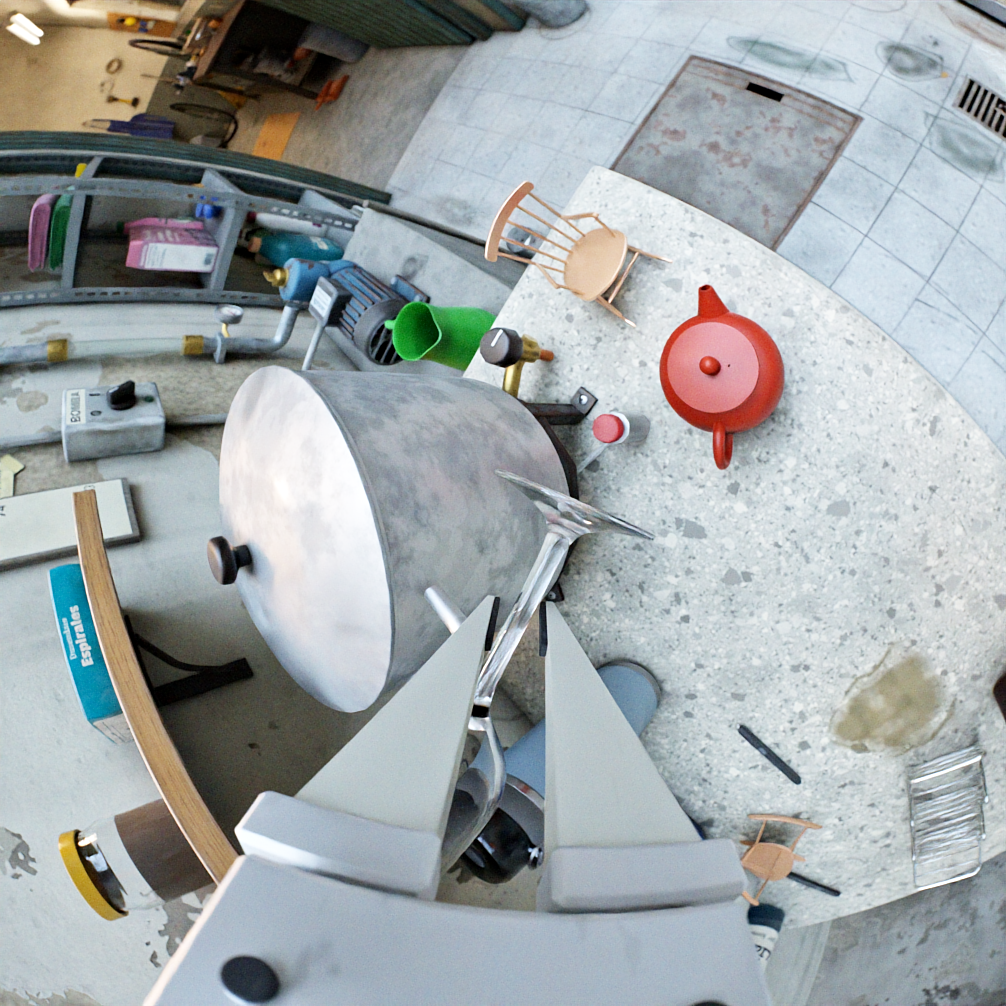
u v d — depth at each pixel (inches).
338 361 39.71
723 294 12.01
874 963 15.75
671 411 13.97
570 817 2.28
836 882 10.00
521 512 10.74
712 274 12.07
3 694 8.28
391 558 7.69
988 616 7.40
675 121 36.38
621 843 2.02
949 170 18.56
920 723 8.83
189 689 13.50
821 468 11.06
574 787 2.57
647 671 15.90
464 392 11.74
